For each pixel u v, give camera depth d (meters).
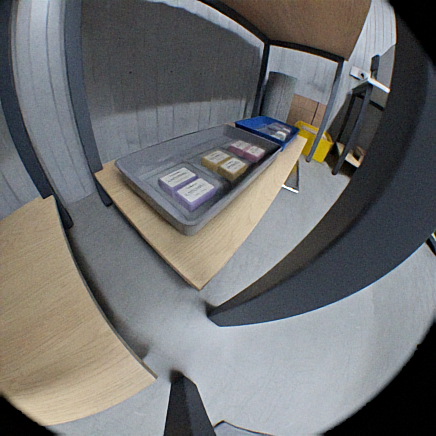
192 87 0.685
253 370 0.191
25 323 0.114
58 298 0.175
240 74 0.882
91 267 0.372
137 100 0.534
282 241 0.476
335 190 0.737
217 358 0.225
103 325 0.163
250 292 0.138
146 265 0.402
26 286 0.167
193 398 0.098
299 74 1.146
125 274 0.374
